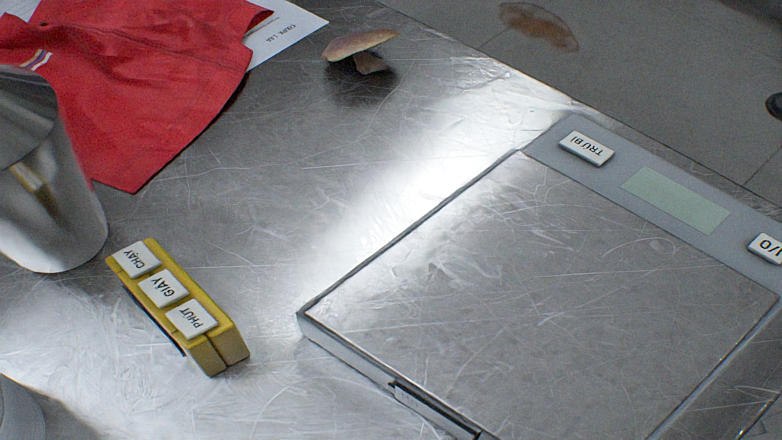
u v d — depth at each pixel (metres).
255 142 0.600
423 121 0.609
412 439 0.478
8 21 0.631
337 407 0.490
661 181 0.543
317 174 0.584
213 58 0.626
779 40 1.838
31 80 0.429
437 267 0.489
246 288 0.534
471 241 0.499
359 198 0.572
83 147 0.596
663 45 1.822
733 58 1.802
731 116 1.707
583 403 0.442
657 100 1.730
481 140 0.599
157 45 0.631
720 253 0.513
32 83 0.427
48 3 0.685
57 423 0.482
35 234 0.478
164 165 0.588
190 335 0.445
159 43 0.631
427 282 0.484
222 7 0.665
